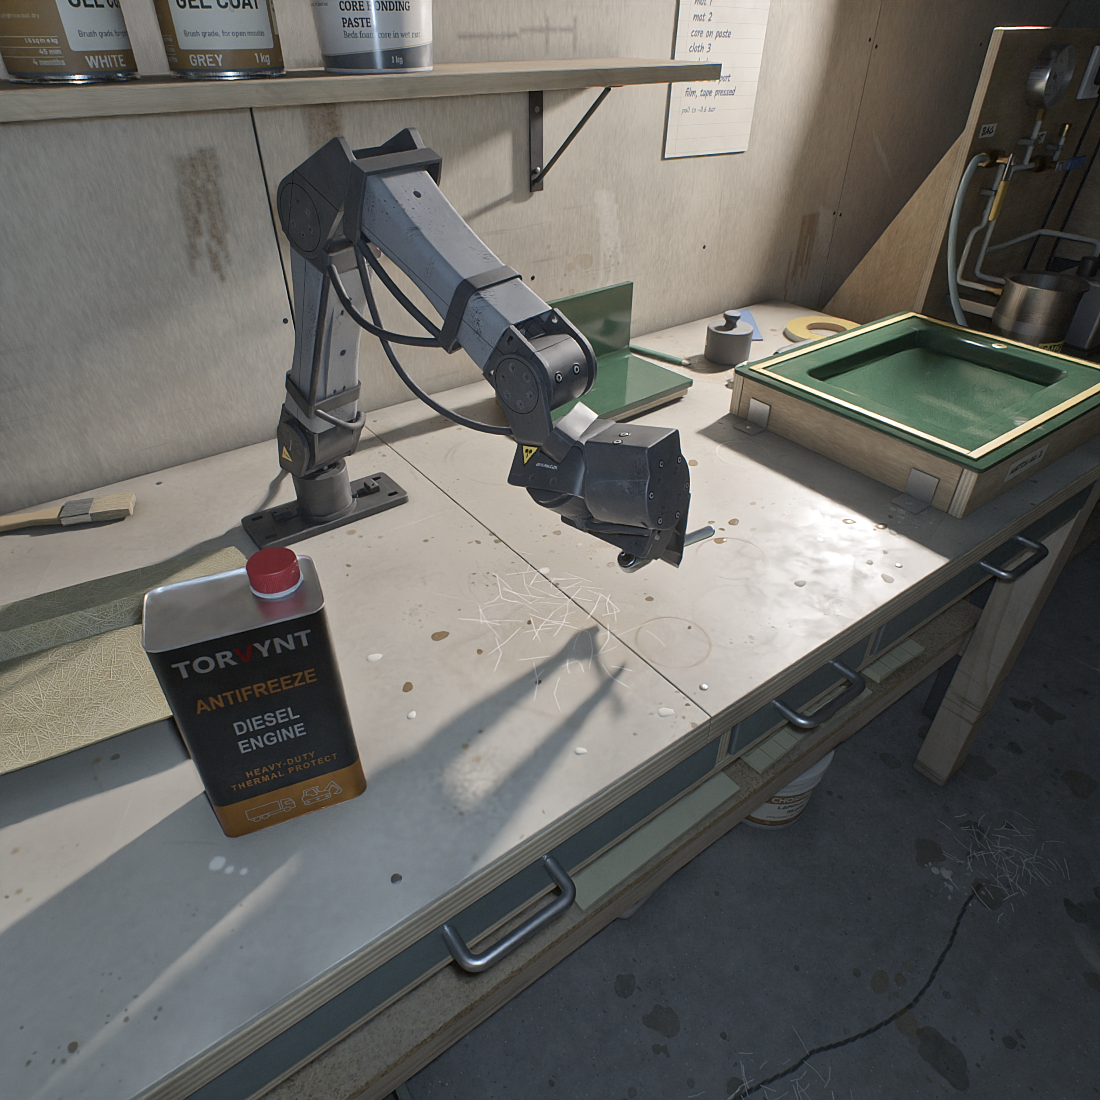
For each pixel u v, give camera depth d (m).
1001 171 1.314
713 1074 1.154
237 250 0.931
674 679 0.680
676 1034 1.199
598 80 0.886
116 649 0.707
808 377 1.072
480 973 0.878
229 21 0.681
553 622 0.742
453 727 0.634
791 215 1.521
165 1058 0.432
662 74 0.935
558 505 0.587
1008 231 1.481
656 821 1.033
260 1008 0.454
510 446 1.052
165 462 1.001
